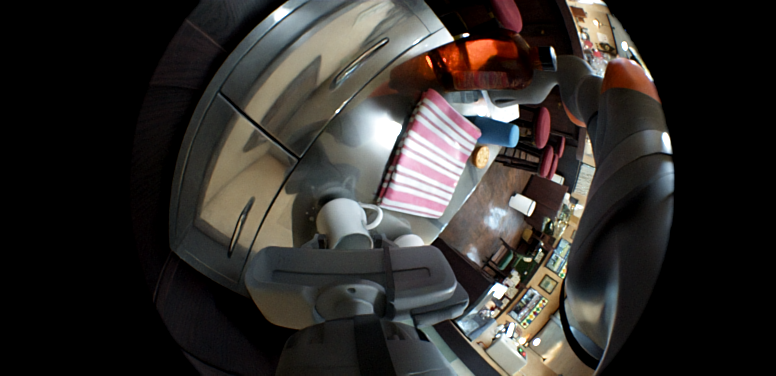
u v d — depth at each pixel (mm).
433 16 210
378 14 174
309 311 89
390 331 64
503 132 297
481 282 1076
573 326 1127
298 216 244
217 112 121
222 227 171
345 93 212
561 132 999
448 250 1423
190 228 126
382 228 338
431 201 360
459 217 1879
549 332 1947
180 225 108
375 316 68
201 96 101
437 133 304
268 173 197
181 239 110
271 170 198
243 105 143
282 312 84
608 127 56
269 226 222
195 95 84
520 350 647
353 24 168
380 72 228
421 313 110
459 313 108
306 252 142
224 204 167
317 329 56
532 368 586
